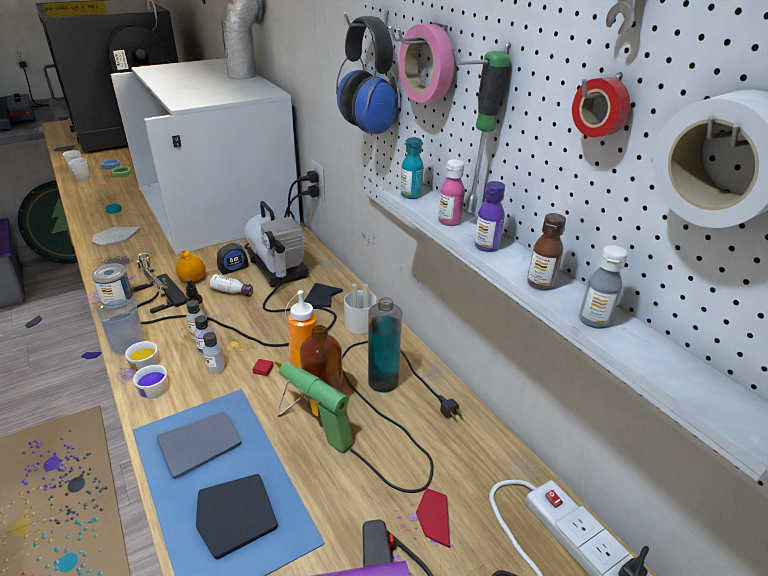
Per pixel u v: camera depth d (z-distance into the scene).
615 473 0.792
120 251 1.433
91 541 1.696
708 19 0.491
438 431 0.959
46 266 2.992
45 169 2.865
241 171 1.403
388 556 0.733
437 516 0.814
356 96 0.936
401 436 0.947
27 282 2.861
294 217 1.542
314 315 0.996
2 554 1.653
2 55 2.528
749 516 0.623
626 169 0.609
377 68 0.899
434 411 0.997
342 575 0.694
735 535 0.646
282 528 0.798
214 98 1.326
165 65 1.596
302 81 1.348
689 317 0.594
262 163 1.423
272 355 1.112
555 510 0.804
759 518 0.613
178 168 1.313
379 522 0.783
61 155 1.975
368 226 1.261
